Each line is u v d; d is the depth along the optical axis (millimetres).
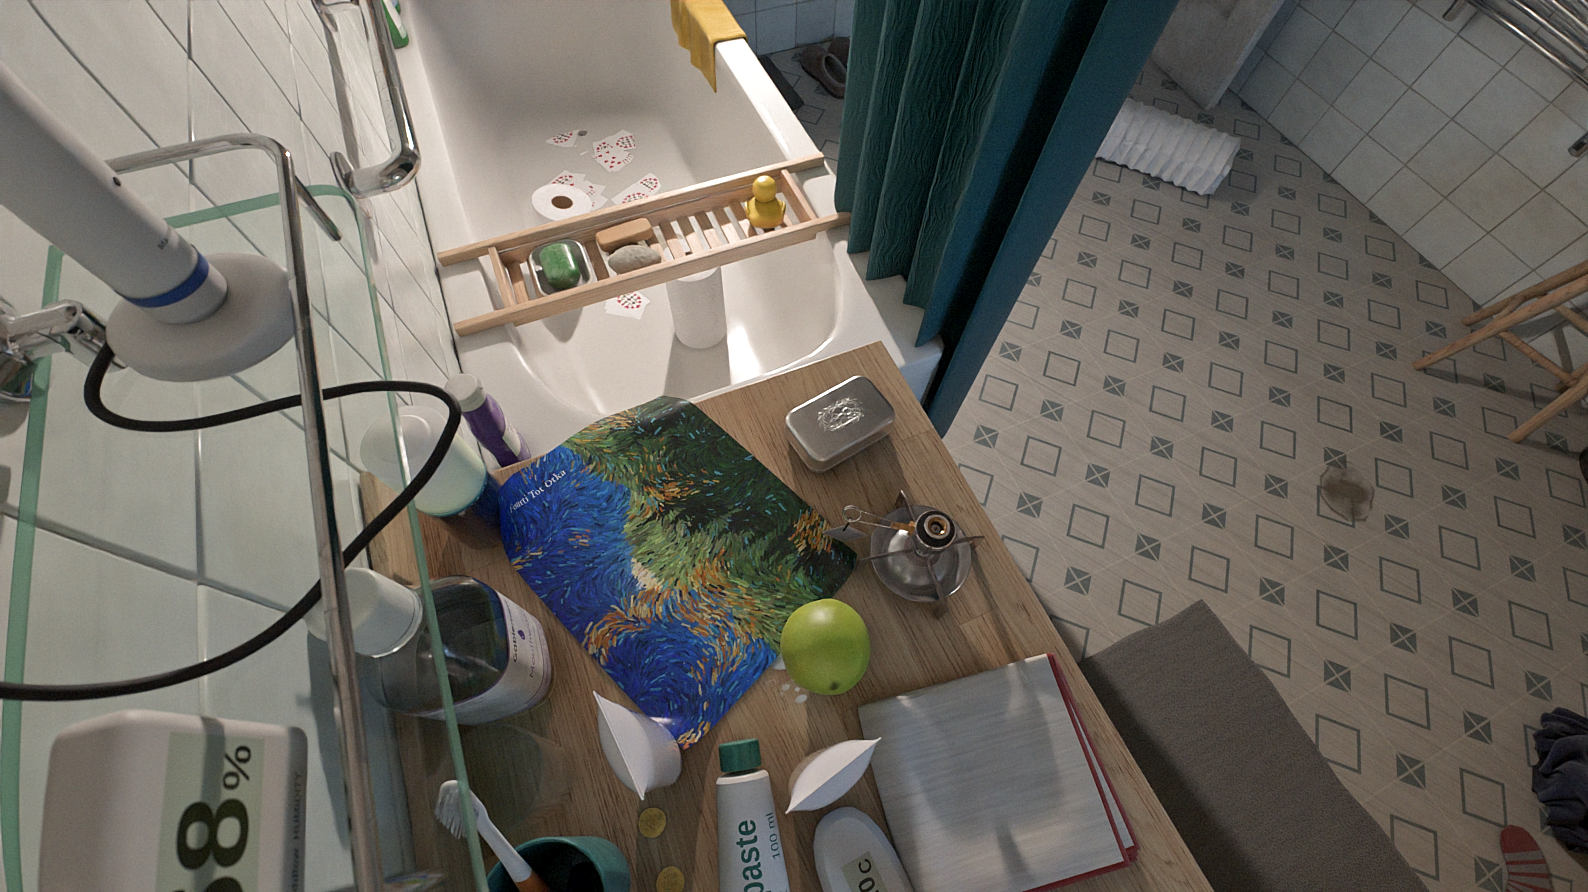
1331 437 1628
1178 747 1263
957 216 785
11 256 268
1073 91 625
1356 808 1226
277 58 684
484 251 1065
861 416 580
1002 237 891
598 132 1861
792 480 585
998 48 694
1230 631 1385
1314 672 1352
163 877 132
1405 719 1315
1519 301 1655
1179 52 2244
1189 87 2250
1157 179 2059
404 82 1275
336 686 163
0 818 188
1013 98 650
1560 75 1542
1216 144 1977
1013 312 1775
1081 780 468
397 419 243
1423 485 1574
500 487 517
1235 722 1289
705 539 555
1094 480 1543
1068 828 454
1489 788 1259
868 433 574
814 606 482
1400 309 1841
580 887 397
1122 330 1762
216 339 235
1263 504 1532
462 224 1106
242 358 241
